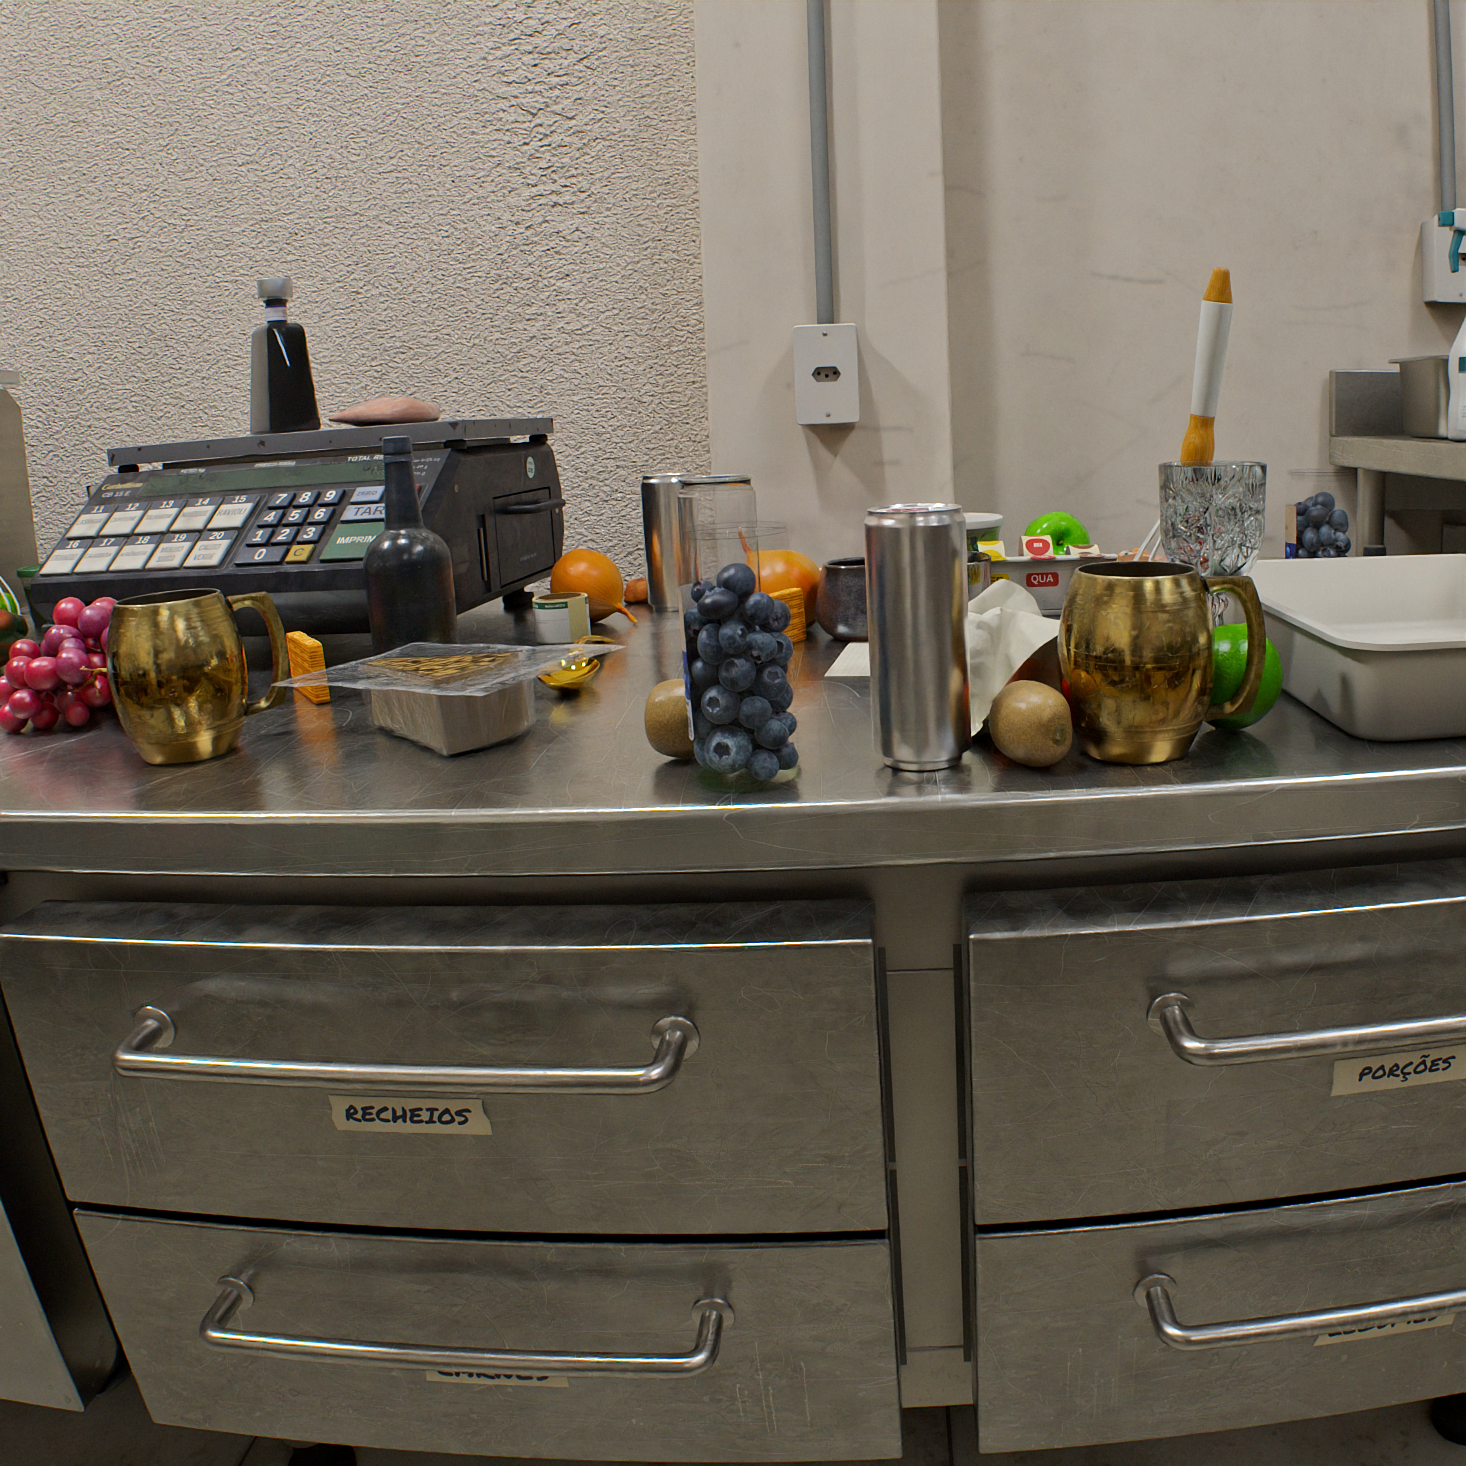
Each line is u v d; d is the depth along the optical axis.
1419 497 1.456
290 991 0.543
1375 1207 0.594
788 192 1.315
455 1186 0.568
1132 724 0.613
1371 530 1.448
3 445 1.254
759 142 1.303
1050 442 1.482
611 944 0.548
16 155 1.342
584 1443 0.607
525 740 0.713
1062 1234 0.587
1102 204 1.427
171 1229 0.570
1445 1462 0.831
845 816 0.585
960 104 1.397
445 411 1.442
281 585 0.919
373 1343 0.544
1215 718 0.644
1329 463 1.501
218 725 0.674
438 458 1.020
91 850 0.574
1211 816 0.594
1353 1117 0.581
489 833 0.580
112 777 0.638
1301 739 0.662
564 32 1.358
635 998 0.550
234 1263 0.575
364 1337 0.587
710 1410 0.604
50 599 0.926
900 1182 0.653
